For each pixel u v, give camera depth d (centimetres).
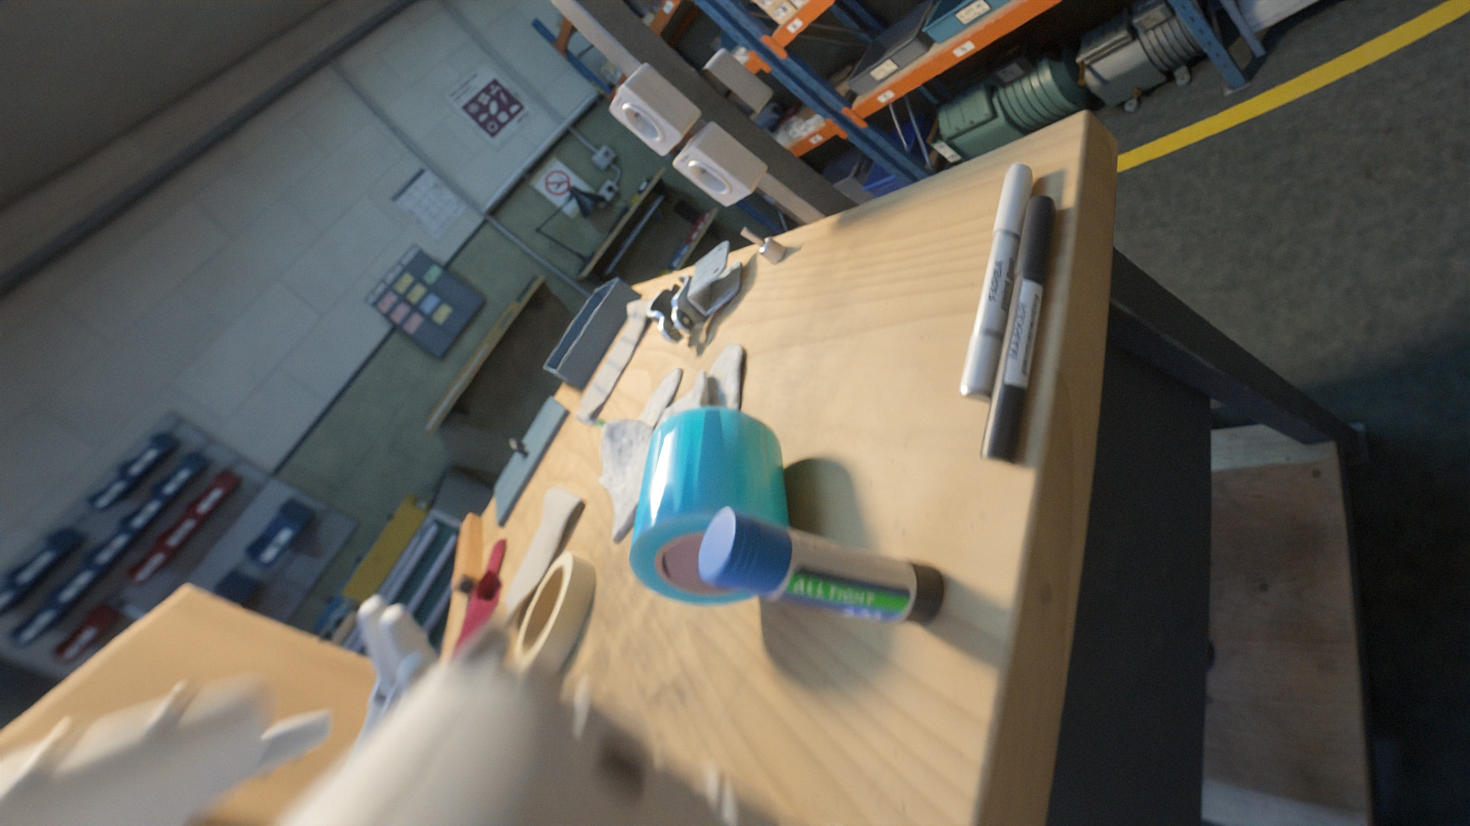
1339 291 83.7
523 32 220.7
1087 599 21.1
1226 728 29.0
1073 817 11.0
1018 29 213.9
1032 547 13.7
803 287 41.1
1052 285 23.8
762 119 262.8
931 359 24.8
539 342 161.7
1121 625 21.1
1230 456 59.4
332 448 76.9
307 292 93.9
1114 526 26.0
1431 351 63.3
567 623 18.5
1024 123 189.2
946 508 16.6
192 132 76.7
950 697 9.6
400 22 165.4
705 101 45.8
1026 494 15.4
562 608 19.1
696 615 16.7
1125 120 174.0
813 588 10.7
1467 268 68.4
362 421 89.4
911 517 17.1
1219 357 38.9
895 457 20.5
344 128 128.9
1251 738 26.9
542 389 151.5
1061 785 12.0
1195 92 159.6
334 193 116.6
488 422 126.3
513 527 39.5
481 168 176.4
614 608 19.5
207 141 78.8
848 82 185.7
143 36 57.0
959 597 12.9
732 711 11.2
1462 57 97.7
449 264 146.0
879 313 31.1
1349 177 100.5
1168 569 26.5
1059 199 28.6
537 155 197.1
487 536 42.7
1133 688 18.3
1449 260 71.9
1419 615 35.2
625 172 237.5
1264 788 22.0
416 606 52.5
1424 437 54.0
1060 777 12.3
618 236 218.0
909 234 36.5
